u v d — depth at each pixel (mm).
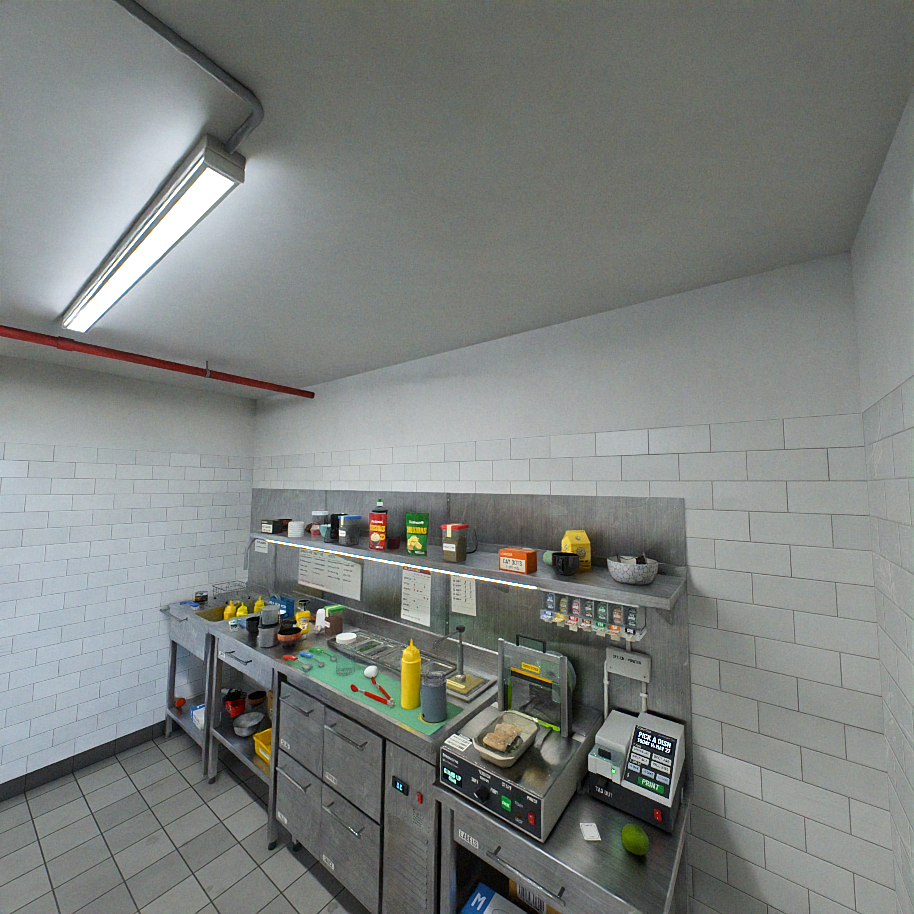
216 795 2264
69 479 2473
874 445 1057
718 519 1360
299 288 1470
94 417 2577
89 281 1433
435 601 2076
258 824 2074
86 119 793
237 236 1164
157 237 1075
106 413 2626
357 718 1624
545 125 798
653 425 1503
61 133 826
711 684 1341
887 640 1026
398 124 798
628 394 1566
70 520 2469
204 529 3061
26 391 2341
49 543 2393
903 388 831
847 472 1176
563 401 1727
